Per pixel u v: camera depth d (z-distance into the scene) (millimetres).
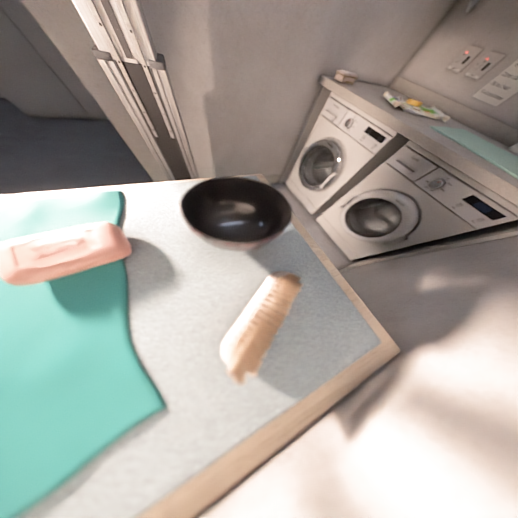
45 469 95
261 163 1281
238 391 131
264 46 640
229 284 177
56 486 92
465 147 575
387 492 88
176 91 683
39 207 178
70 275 151
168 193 230
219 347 145
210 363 137
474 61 723
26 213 172
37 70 1200
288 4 558
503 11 629
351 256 1208
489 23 661
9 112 1421
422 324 224
